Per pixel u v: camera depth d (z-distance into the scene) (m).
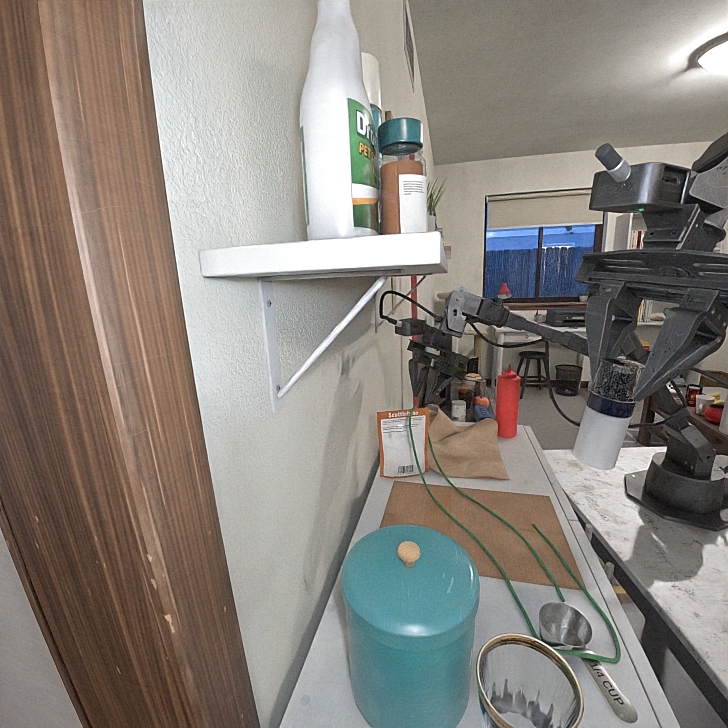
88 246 0.157
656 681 0.333
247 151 0.301
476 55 1.783
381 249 0.211
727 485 0.703
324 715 0.324
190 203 0.236
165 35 0.207
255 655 0.324
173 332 0.203
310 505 0.457
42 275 0.166
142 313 0.184
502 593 0.449
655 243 0.263
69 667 0.261
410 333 0.638
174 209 0.222
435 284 3.925
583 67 1.895
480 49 1.733
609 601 0.427
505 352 3.917
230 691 0.258
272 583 0.357
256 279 0.321
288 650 0.395
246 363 0.307
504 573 0.470
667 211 0.242
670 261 0.263
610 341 0.312
